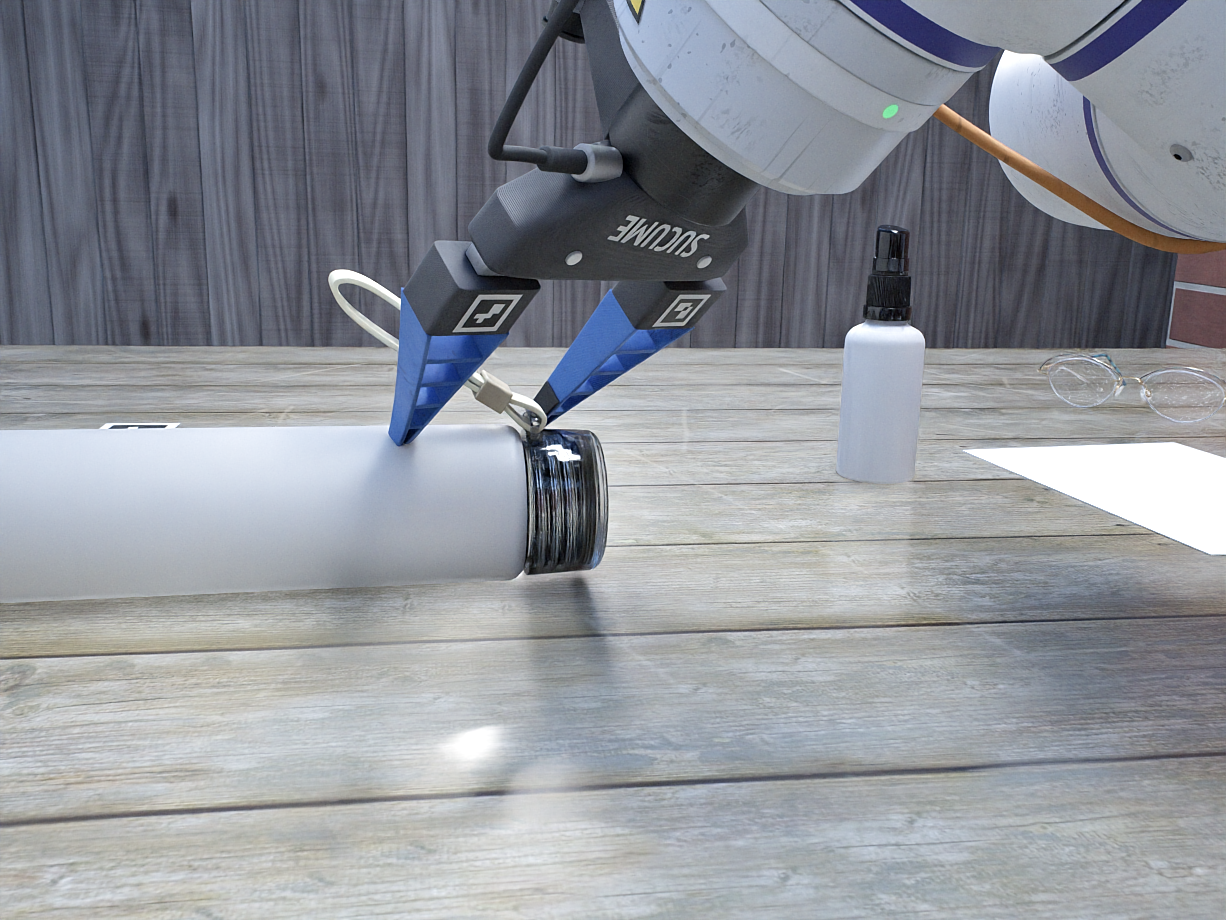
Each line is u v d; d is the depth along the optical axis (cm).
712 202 36.4
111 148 236.0
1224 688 38.8
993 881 27.7
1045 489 63.9
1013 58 46.5
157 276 242.1
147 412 78.2
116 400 82.0
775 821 30.0
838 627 43.2
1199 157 30.1
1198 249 39.0
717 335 261.7
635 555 50.9
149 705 35.6
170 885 26.8
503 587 46.5
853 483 64.1
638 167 36.1
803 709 36.4
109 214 238.6
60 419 75.4
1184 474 67.7
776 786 31.7
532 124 246.0
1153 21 27.7
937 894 27.1
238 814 29.7
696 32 31.4
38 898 26.2
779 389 93.0
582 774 32.1
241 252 244.1
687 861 28.1
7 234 237.0
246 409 80.0
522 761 32.7
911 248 263.6
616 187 36.0
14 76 231.2
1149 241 39.5
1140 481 65.8
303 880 27.0
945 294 266.9
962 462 69.7
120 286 242.0
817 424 79.7
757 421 80.2
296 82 238.4
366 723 34.8
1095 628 43.8
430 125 243.3
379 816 29.8
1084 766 33.3
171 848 28.2
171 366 96.6
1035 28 30.1
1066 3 28.7
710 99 31.9
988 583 48.4
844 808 30.7
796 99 31.4
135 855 27.9
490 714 35.5
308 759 32.6
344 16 236.9
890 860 28.4
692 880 27.4
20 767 31.9
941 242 263.8
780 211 257.7
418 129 242.9
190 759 32.4
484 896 26.6
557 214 35.6
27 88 232.2
